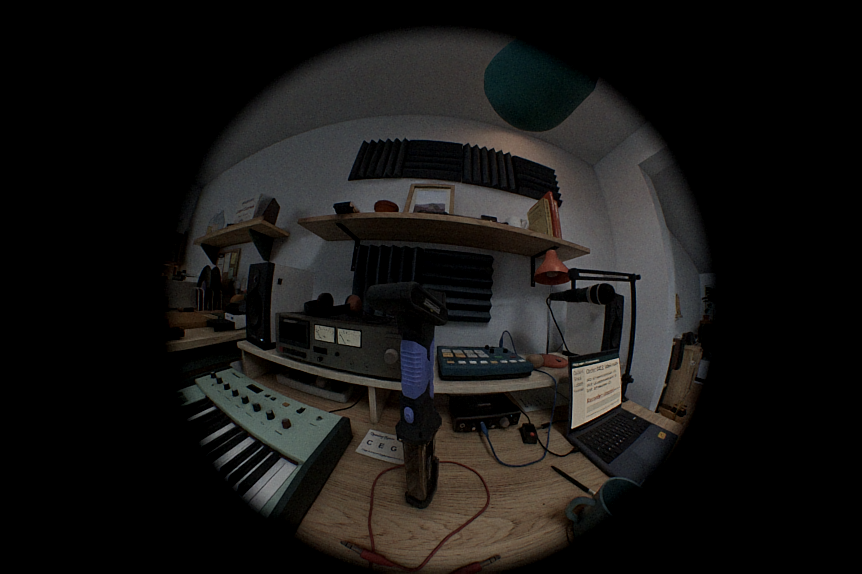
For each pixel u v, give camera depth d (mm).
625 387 330
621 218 616
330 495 117
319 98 400
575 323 508
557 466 182
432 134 653
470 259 622
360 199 628
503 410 349
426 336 157
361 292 610
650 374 406
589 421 261
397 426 151
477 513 120
